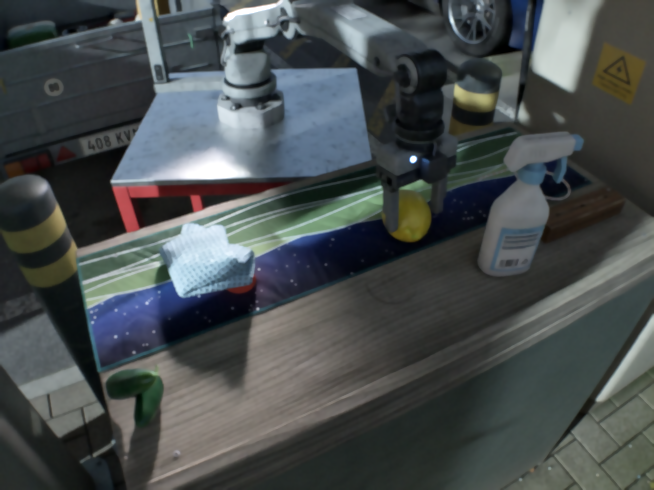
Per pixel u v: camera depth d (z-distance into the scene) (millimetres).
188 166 1117
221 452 492
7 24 2834
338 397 591
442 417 694
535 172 621
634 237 804
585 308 697
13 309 1782
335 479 650
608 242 794
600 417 1464
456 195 884
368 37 655
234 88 1189
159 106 1340
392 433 640
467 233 810
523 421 938
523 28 3118
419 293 714
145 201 2274
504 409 821
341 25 698
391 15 4276
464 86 1225
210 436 552
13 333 1699
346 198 876
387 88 3143
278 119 1261
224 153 1156
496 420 838
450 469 896
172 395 590
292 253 773
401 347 644
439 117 650
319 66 3407
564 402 1017
